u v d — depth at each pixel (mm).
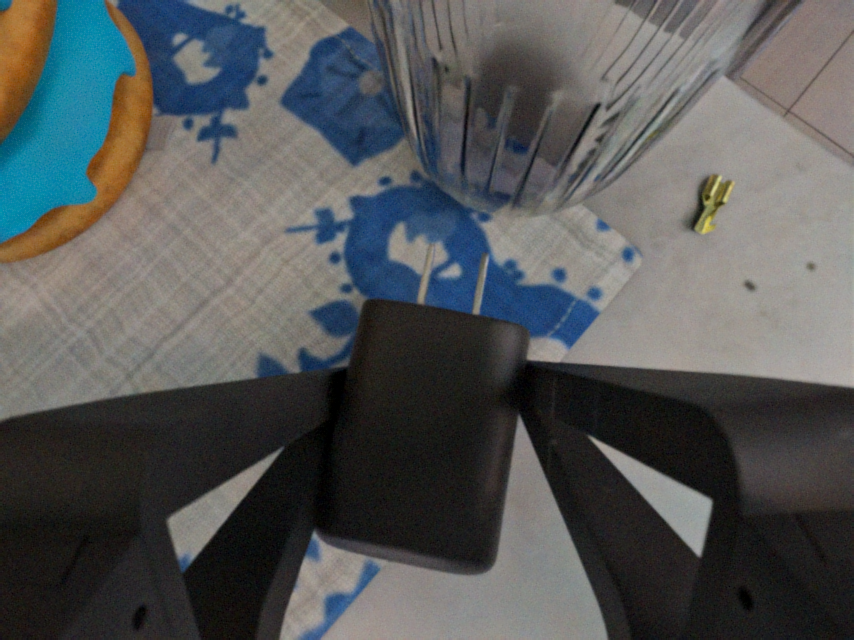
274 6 162
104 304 140
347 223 144
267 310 138
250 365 135
